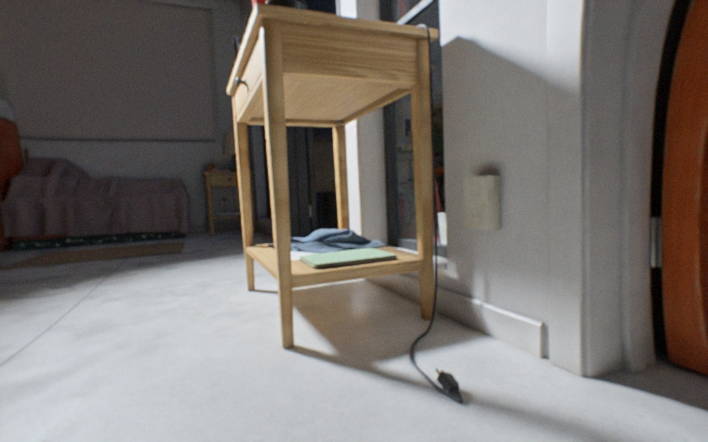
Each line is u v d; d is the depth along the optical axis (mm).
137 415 584
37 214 2926
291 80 892
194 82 3726
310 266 900
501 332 801
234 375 703
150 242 3086
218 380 686
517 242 761
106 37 3429
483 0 802
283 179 789
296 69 793
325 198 4220
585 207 620
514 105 745
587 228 619
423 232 932
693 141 633
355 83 888
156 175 3660
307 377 682
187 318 1055
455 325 908
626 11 620
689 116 637
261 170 3805
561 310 663
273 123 775
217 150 3864
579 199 620
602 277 635
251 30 816
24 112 3241
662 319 895
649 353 686
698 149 629
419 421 537
